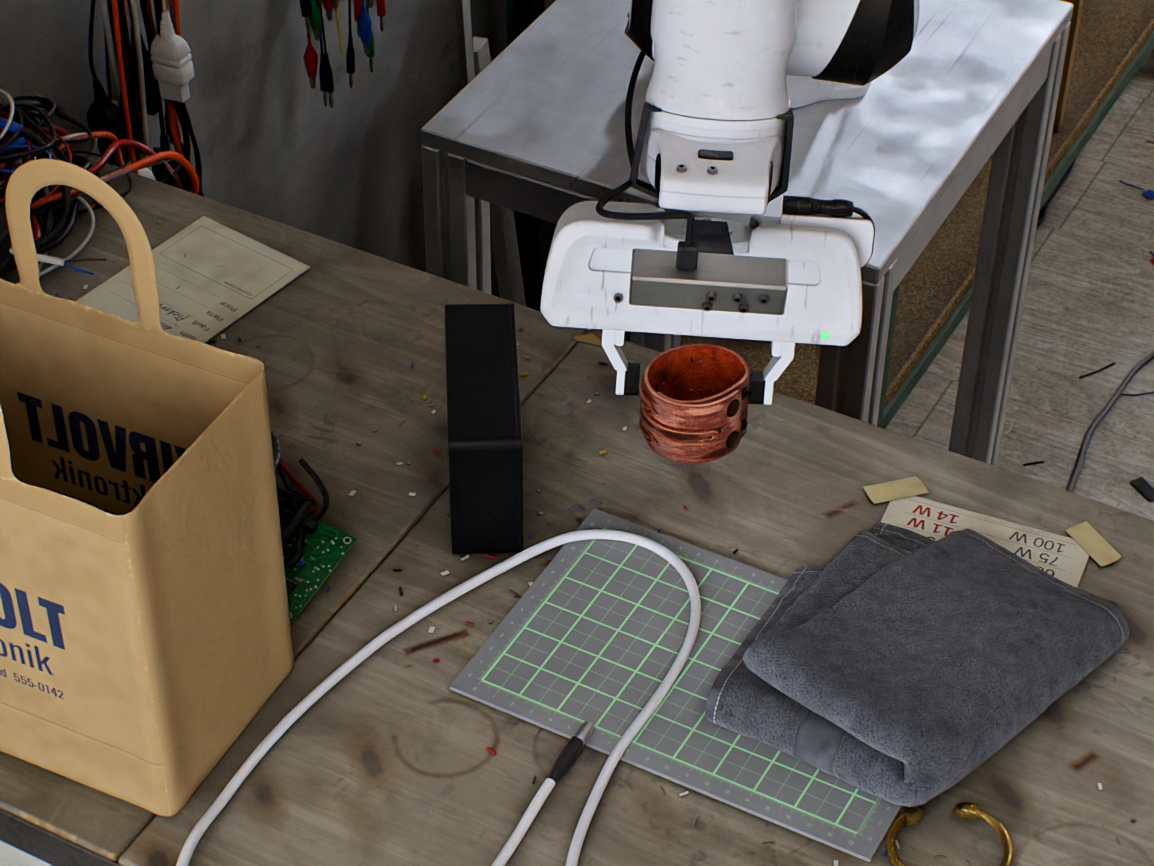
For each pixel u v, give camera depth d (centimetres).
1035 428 307.2
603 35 201.2
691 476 158.0
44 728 135.9
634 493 156.7
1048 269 332.6
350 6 228.0
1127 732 141.1
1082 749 140.1
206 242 177.0
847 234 150.0
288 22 231.0
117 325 133.1
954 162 187.2
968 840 134.9
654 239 148.9
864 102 193.6
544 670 144.2
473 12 264.4
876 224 181.0
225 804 136.3
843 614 142.7
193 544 128.0
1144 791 137.7
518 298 261.5
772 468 158.6
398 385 164.9
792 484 157.4
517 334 169.2
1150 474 300.6
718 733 140.4
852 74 153.0
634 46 199.9
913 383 287.6
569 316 151.6
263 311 171.1
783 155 147.8
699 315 151.1
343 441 160.5
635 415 162.6
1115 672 144.7
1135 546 153.0
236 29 223.3
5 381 140.8
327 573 149.8
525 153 188.0
